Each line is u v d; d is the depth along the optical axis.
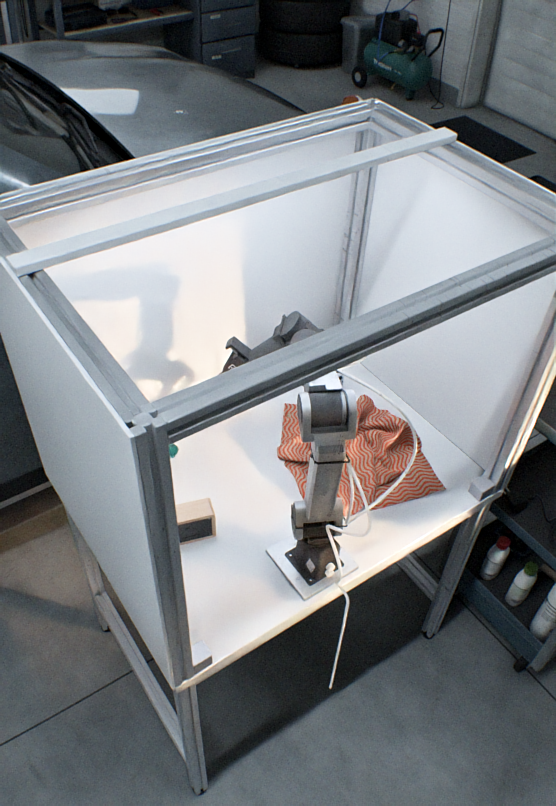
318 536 1.337
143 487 0.843
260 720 1.922
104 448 0.913
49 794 1.768
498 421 1.525
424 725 1.922
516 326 1.376
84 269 1.315
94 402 0.852
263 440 1.678
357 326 0.928
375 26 4.830
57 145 2.034
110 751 1.853
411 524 1.516
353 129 1.423
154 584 0.996
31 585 2.195
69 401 0.988
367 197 1.575
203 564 1.433
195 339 1.594
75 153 2.001
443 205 1.412
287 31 5.199
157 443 0.806
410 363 1.704
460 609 2.173
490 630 2.126
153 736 1.884
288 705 1.952
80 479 1.189
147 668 1.792
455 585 1.895
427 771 1.836
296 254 1.610
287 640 2.087
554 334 1.255
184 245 1.412
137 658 1.818
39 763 1.823
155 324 1.498
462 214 1.379
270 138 1.321
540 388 1.349
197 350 1.620
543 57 4.370
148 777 1.810
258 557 1.448
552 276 1.258
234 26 4.815
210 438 1.679
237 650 1.307
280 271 1.615
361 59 5.204
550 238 1.087
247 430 1.700
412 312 0.946
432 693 1.986
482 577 2.028
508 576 2.040
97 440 0.931
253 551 1.457
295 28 5.082
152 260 1.390
